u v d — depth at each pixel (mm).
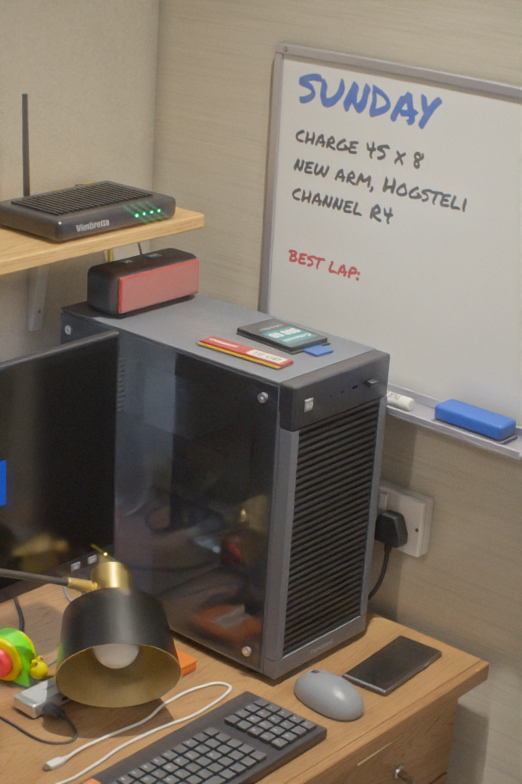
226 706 2021
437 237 2062
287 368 1993
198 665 2145
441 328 2099
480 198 1999
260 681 2113
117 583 2033
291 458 1970
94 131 2282
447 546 2206
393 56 2041
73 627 1958
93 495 2079
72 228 2010
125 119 2321
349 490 2097
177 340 2075
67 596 2304
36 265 1976
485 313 2043
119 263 2165
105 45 2243
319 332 2133
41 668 2048
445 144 2012
